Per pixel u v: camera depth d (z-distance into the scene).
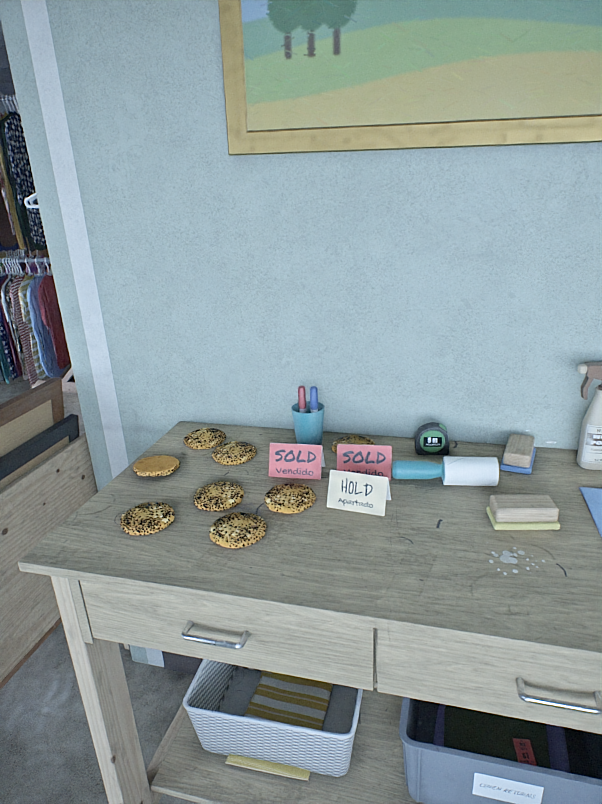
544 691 0.803
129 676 1.840
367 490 1.044
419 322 1.229
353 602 0.828
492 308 1.179
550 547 0.926
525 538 0.951
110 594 0.967
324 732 1.224
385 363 1.284
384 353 1.276
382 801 1.244
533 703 0.774
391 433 1.344
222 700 1.495
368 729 1.406
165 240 1.314
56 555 0.966
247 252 1.273
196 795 1.274
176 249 1.315
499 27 0.985
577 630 0.759
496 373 1.226
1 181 3.667
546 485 1.105
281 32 1.077
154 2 1.133
